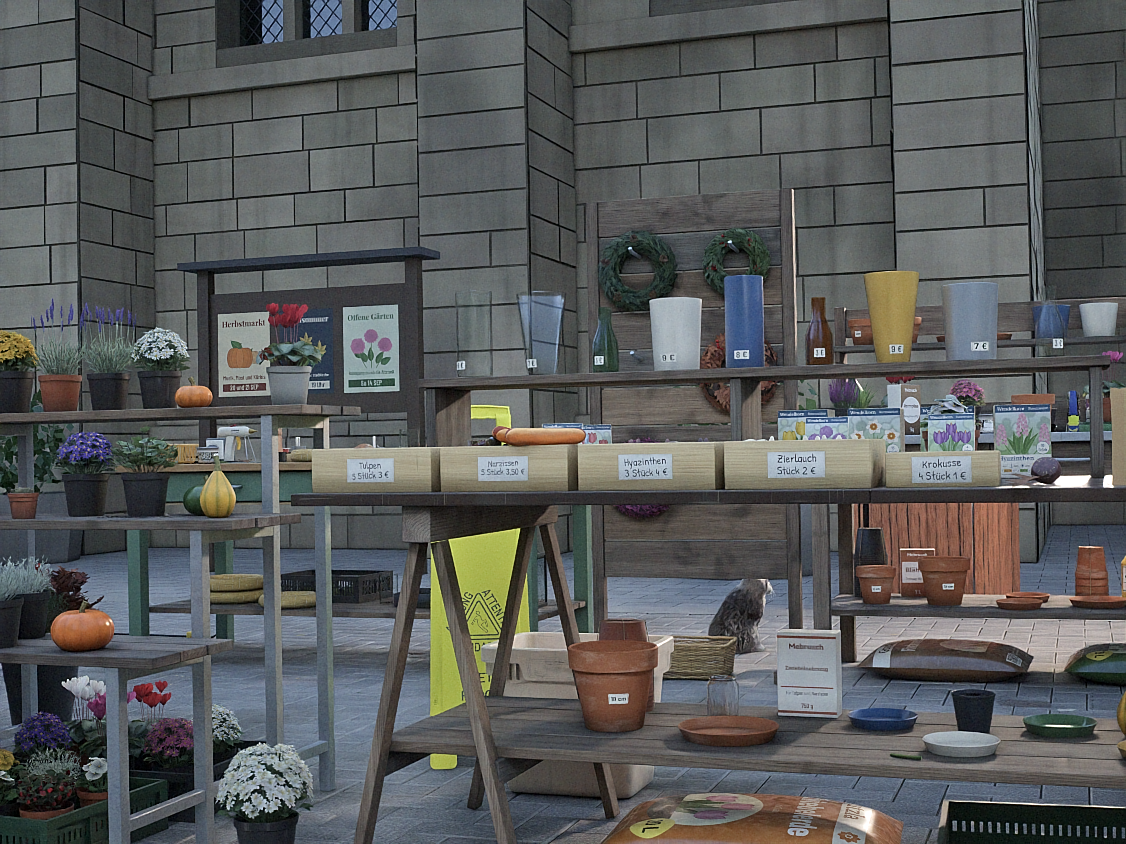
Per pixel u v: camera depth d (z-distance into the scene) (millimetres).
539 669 3546
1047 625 6665
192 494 3349
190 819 3374
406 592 2846
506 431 2747
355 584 6063
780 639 3100
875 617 7114
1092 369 2897
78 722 3749
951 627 6676
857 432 3127
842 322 5708
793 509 5469
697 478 2641
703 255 5595
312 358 3658
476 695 2807
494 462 2767
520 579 3420
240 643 6572
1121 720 2779
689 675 5321
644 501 2622
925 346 5454
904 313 3074
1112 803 3385
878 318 3089
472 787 3447
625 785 3527
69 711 4213
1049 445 3004
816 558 5130
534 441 2734
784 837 2786
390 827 3313
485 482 2773
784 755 2702
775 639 6396
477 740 2796
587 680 2959
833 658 3059
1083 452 4847
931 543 7133
